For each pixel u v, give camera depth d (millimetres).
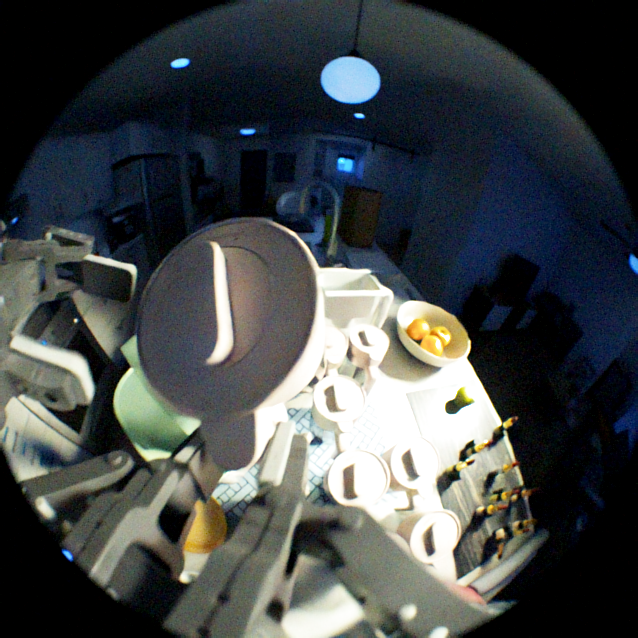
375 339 418
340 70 248
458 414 451
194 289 64
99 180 752
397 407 470
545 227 1489
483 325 2023
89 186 665
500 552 123
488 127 861
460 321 2378
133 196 1142
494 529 193
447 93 669
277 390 60
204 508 248
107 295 77
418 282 2726
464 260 1900
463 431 412
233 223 83
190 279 65
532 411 1337
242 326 69
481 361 1862
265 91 1205
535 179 1048
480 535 195
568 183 629
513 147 869
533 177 1039
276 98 1446
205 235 83
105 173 785
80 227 864
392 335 663
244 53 434
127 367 1344
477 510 247
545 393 1498
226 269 75
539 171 949
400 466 240
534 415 1295
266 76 857
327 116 2191
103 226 1205
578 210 882
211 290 63
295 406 453
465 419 438
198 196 3558
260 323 69
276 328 68
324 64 678
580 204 717
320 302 68
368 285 498
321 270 468
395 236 4120
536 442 1059
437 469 232
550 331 2314
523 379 1681
